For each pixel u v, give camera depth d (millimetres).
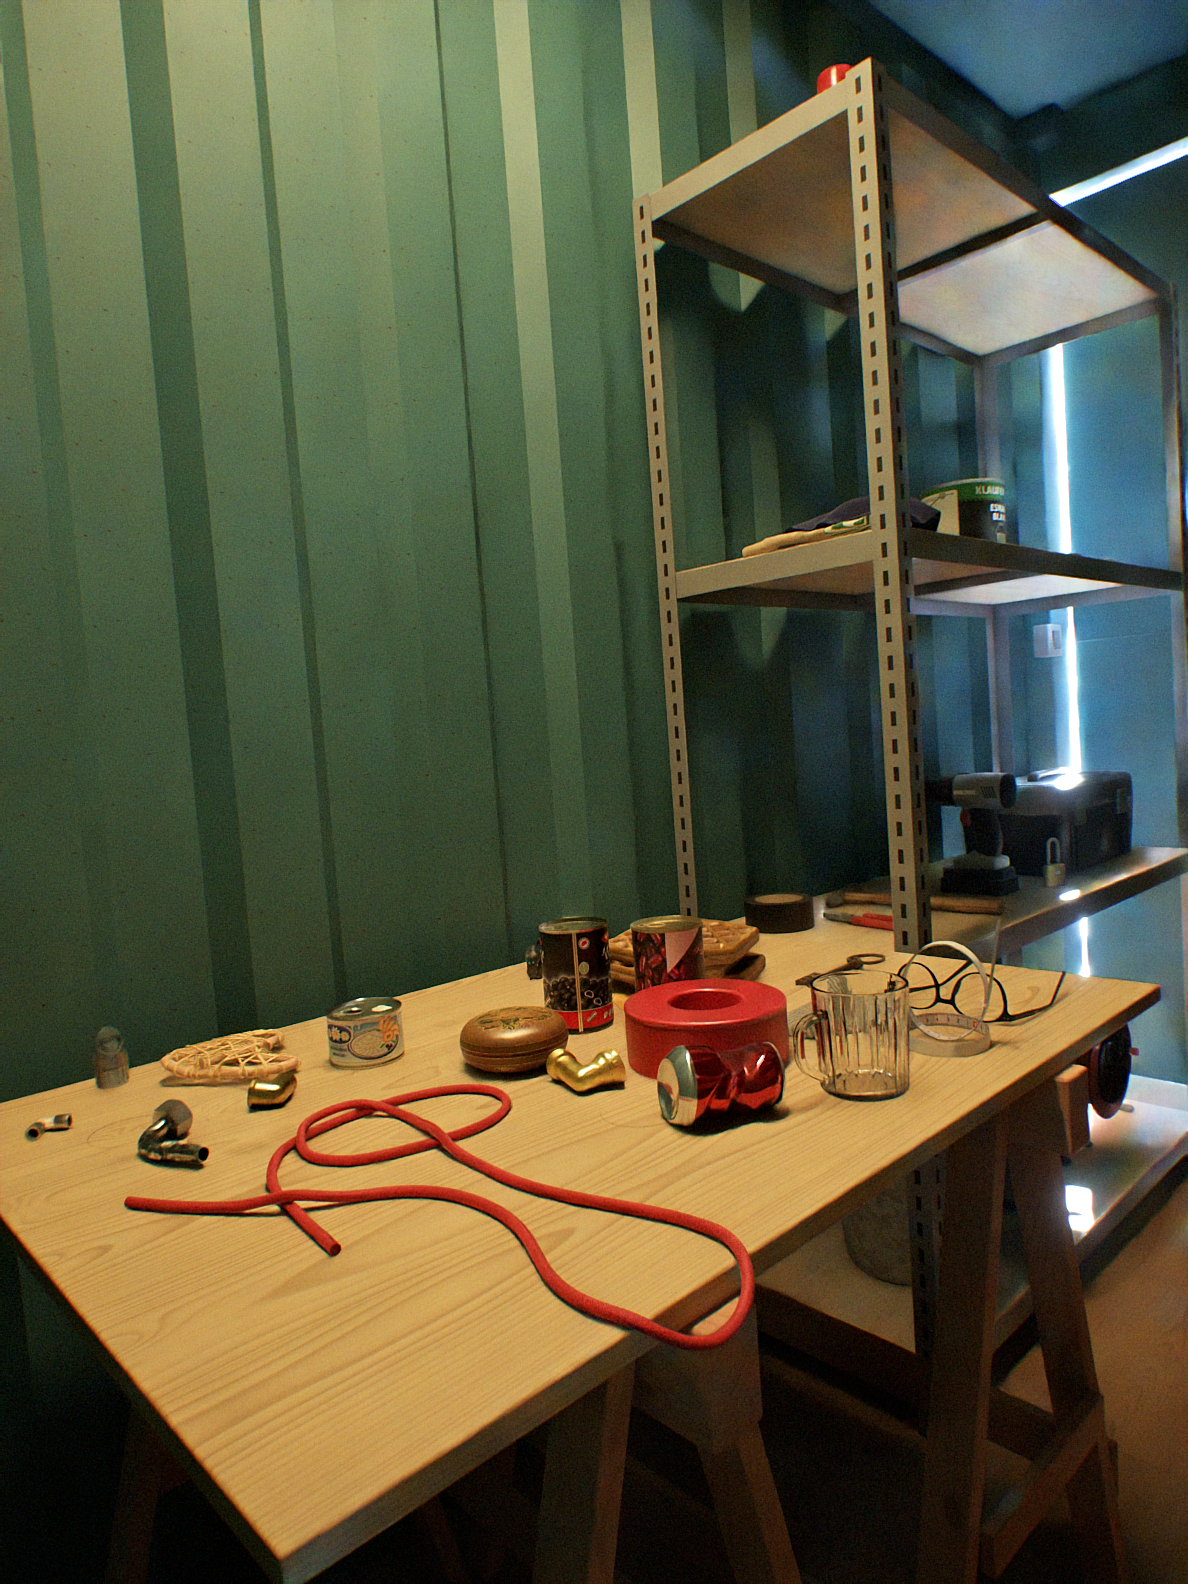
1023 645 2719
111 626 1130
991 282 2009
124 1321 568
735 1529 682
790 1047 958
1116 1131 2184
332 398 1318
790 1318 1380
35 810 1045
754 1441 653
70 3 1101
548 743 1570
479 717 1435
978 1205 890
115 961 1128
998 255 1888
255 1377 509
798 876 1965
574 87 1562
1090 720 2730
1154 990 1060
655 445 1640
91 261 1116
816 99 1370
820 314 2075
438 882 1390
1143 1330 1653
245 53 1200
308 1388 497
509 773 1517
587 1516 559
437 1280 589
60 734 1061
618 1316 529
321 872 1267
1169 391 2150
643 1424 1519
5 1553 1054
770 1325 1407
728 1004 970
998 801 1816
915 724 1376
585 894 1584
